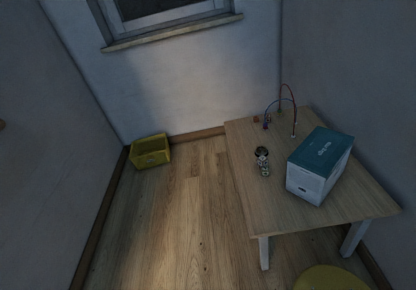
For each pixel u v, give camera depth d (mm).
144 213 1417
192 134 1903
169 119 1803
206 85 1628
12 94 951
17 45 1024
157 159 1728
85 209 1279
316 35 981
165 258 1151
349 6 727
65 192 1150
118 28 1471
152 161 1729
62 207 1108
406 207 654
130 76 1546
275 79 1629
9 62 965
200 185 1509
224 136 1894
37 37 1163
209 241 1176
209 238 1190
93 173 1429
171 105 1719
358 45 724
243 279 996
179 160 1767
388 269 793
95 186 1422
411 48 536
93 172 1431
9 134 902
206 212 1327
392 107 635
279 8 1324
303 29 1095
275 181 832
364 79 729
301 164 660
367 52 690
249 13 1333
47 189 1039
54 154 1127
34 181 977
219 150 1761
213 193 1431
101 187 1486
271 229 687
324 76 987
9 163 877
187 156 1786
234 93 1685
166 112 1758
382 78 650
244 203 784
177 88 1629
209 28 1376
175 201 1443
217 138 1893
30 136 1003
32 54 1107
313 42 1022
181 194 1481
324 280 707
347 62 801
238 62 1529
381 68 646
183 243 1198
